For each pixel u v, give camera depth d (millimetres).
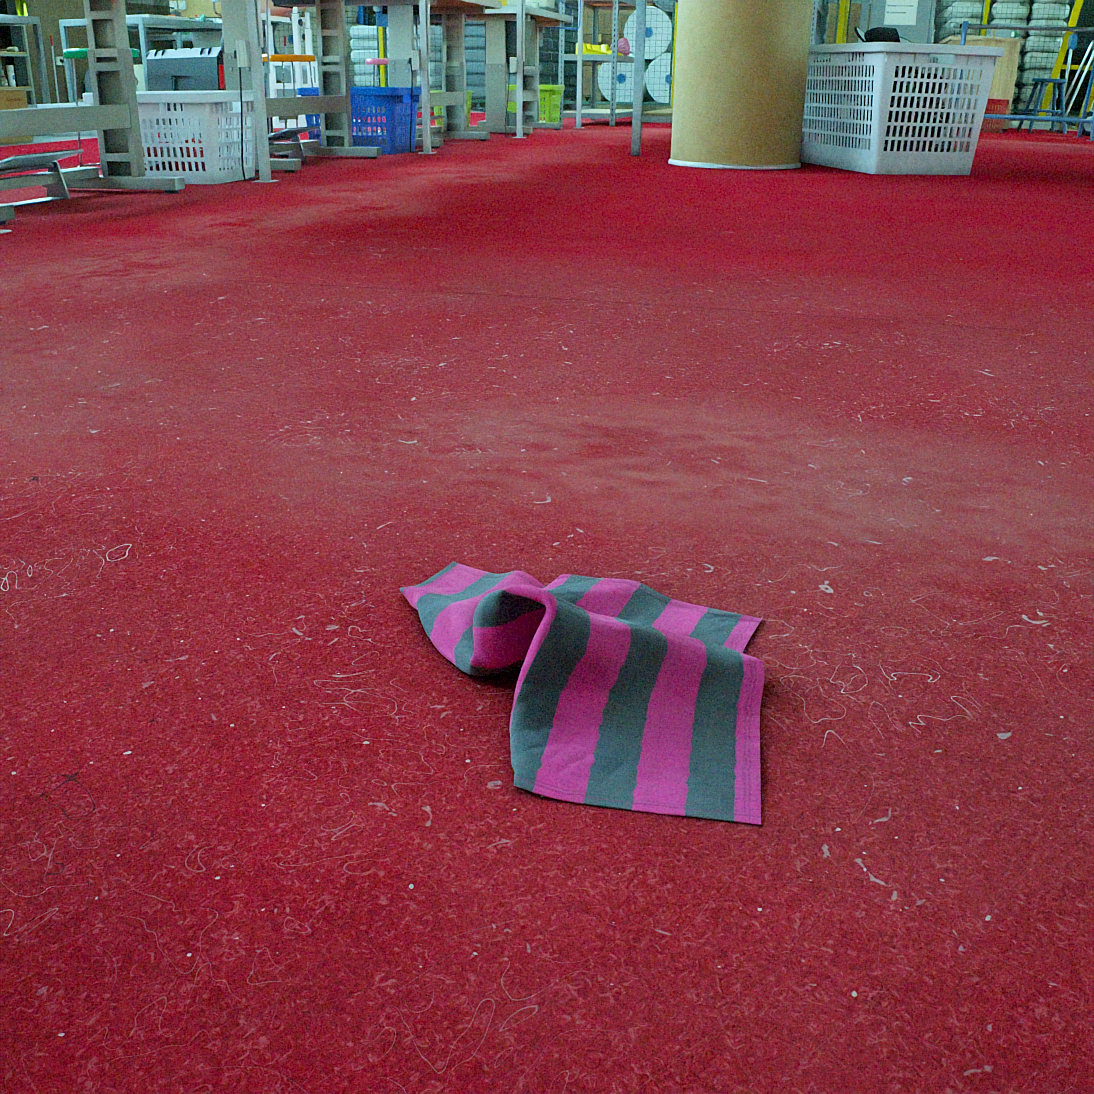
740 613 736
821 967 441
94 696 629
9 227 2614
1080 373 1361
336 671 660
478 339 1488
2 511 895
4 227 2615
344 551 825
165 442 1065
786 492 951
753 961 444
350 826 524
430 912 470
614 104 8207
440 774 564
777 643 697
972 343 1507
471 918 467
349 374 1310
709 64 4298
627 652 613
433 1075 391
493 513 899
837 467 1014
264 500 922
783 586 776
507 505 916
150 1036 405
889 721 613
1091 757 580
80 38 11533
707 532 866
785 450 1059
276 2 4658
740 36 4210
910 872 495
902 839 517
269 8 6152
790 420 1152
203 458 1022
